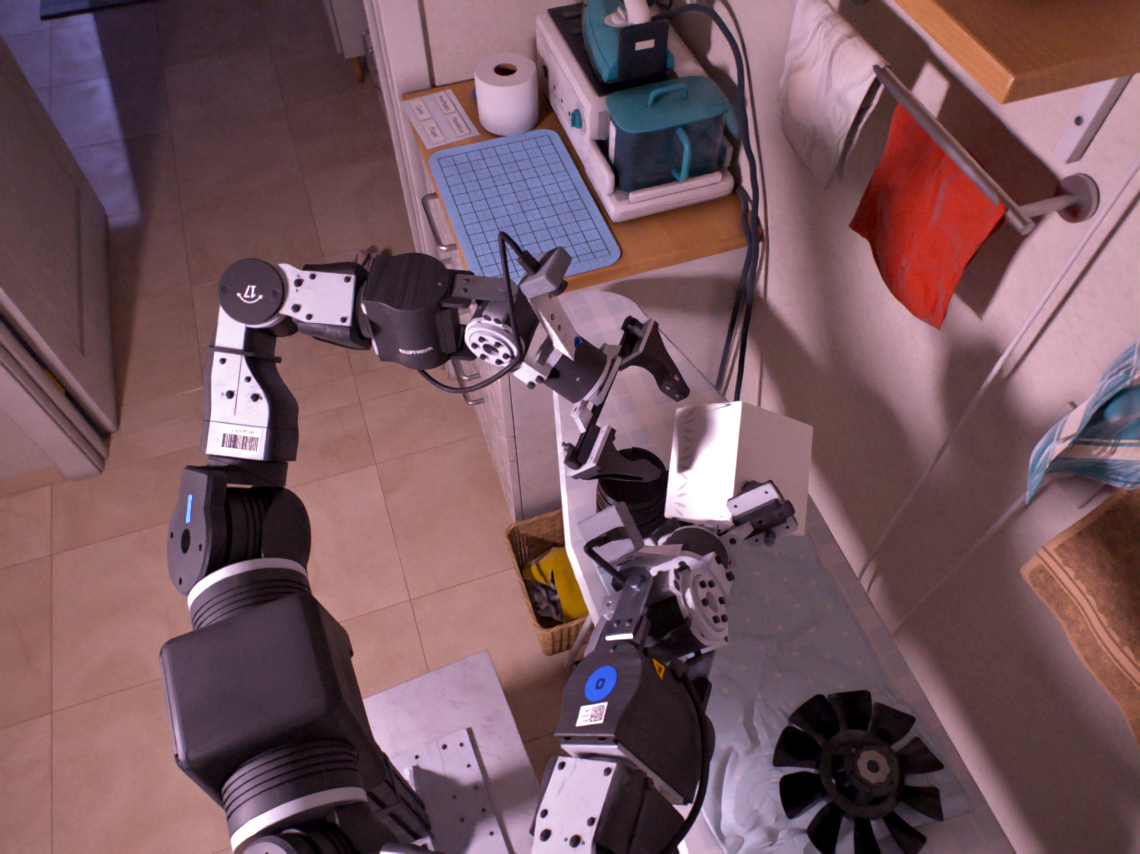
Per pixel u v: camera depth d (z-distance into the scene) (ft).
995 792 3.827
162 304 8.083
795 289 4.323
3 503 6.861
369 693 6.018
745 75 4.208
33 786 5.657
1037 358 2.841
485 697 4.470
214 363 2.353
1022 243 2.764
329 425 7.311
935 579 3.817
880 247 3.075
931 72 2.949
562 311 2.371
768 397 5.005
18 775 5.696
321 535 6.717
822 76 3.097
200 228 8.671
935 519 3.685
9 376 5.869
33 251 6.531
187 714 1.939
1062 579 2.697
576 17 4.678
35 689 6.020
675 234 4.440
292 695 1.965
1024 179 2.682
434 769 4.235
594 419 2.505
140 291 8.176
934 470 3.591
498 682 4.515
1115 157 2.349
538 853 1.568
